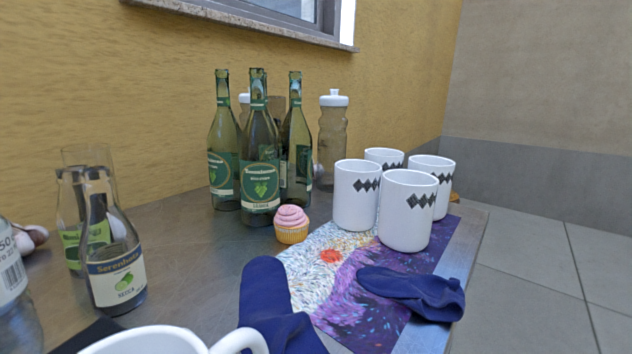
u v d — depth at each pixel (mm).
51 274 366
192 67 638
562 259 1840
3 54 408
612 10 1974
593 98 2122
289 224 435
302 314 283
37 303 318
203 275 370
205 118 689
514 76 2393
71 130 487
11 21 409
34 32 429
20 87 428
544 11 2194
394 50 1524
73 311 308
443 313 313
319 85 1038
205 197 627
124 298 297
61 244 434
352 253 425
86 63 486
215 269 383
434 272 386
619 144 2086
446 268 395
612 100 2063
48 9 436
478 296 1494
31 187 460
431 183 435
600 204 2209
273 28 764
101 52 500
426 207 400
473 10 2480
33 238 413
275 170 480
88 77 492
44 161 466
